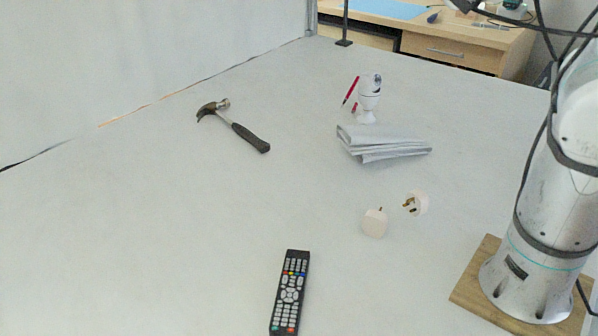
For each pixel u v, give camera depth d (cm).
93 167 110.1
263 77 155.2
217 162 111.2
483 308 72.1
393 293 76.6
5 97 103.7
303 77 154.7
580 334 69.1
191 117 131.3
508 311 70.6
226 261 83.4
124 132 124.4
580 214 57.1
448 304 74.5
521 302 69.3
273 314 71.0
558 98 57.7
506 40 168.3
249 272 81.0
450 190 100.4
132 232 90.3
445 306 74.1
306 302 75.3
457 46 181.1
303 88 147.1
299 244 86.9
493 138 119.1
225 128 125.5
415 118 128.9
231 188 102.2
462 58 178.1
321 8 212.7
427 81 150.7
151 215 94.6
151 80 135.9
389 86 147.6
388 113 131.7
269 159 112.0
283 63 165.9
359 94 121.3
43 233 90.3
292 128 124.9
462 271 80.5
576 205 56.6
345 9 173.2
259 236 88.9
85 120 123.6
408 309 73.8
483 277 76.1
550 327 68.8
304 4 184.0
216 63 155.9
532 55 214.3
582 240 59.6
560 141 52.7
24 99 108.3
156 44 134.0
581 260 62.6
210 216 94.1
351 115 130.9
